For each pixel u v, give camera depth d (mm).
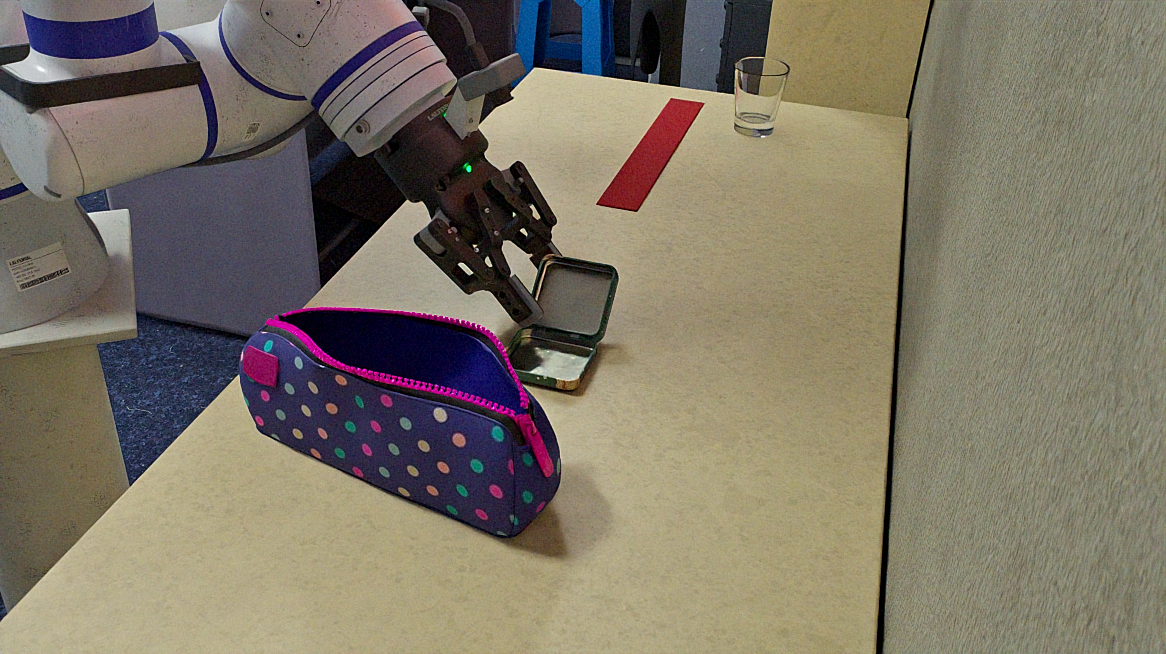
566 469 701
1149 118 260
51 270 942
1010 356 381
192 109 808
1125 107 285
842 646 587
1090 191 307
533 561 630
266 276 2373
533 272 913
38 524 1068
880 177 1107
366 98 767
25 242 924
